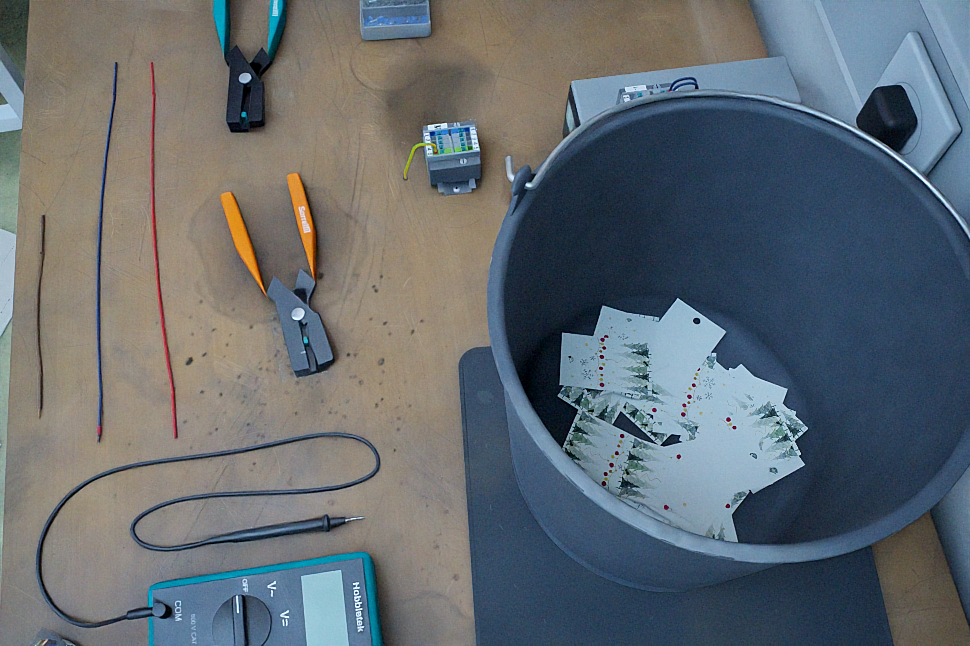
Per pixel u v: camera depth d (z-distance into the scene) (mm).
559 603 727
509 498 760
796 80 946
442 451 780
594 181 630
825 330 717
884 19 669
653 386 778
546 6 976
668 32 964
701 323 800
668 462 753
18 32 2094
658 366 780
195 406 793
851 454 682
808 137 601
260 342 818
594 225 684
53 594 728
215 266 847
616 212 683
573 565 739
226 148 899
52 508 756
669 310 804
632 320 800
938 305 582
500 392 797
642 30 965
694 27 968
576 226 667
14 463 771
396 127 912
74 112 915
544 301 722
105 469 770
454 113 919
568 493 555
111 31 956
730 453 755
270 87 929
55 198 874
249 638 679
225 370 807
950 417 542
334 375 806
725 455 754
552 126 914
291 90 928
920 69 618
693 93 590
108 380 801
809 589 733
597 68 944
